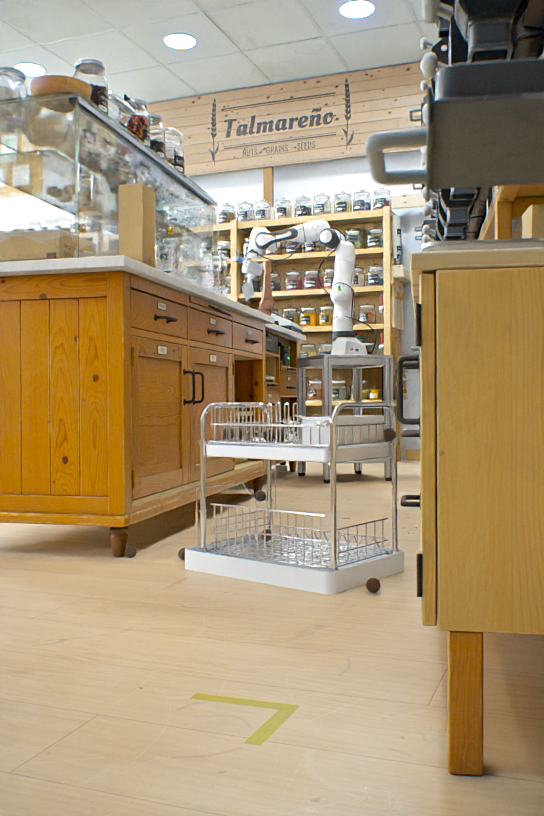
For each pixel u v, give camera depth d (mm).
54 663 1341
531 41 1157
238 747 1013
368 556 2004
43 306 2296
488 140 522
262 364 3735
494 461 919
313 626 1556
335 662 1341
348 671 1296
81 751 1002
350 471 4898
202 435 2096
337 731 1060
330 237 4401
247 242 5929
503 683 1234
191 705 1154
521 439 913
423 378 935
